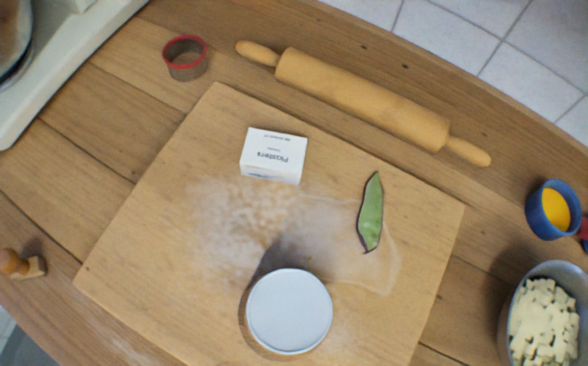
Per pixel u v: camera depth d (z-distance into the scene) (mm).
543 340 371
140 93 514
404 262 423
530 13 375
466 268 450
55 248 406
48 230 414
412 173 501
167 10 594
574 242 481
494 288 441
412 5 463
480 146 534
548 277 410
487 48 454
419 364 395
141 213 416
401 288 409
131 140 481
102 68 529
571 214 471
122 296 373
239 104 492
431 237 439
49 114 485
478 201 494
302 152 429
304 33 587
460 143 484
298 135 481
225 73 543
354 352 374
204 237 412
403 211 450
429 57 506
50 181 442
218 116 481
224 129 474
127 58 541
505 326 355
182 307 377
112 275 381
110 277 380
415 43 516
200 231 415
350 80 489
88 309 382
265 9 581
